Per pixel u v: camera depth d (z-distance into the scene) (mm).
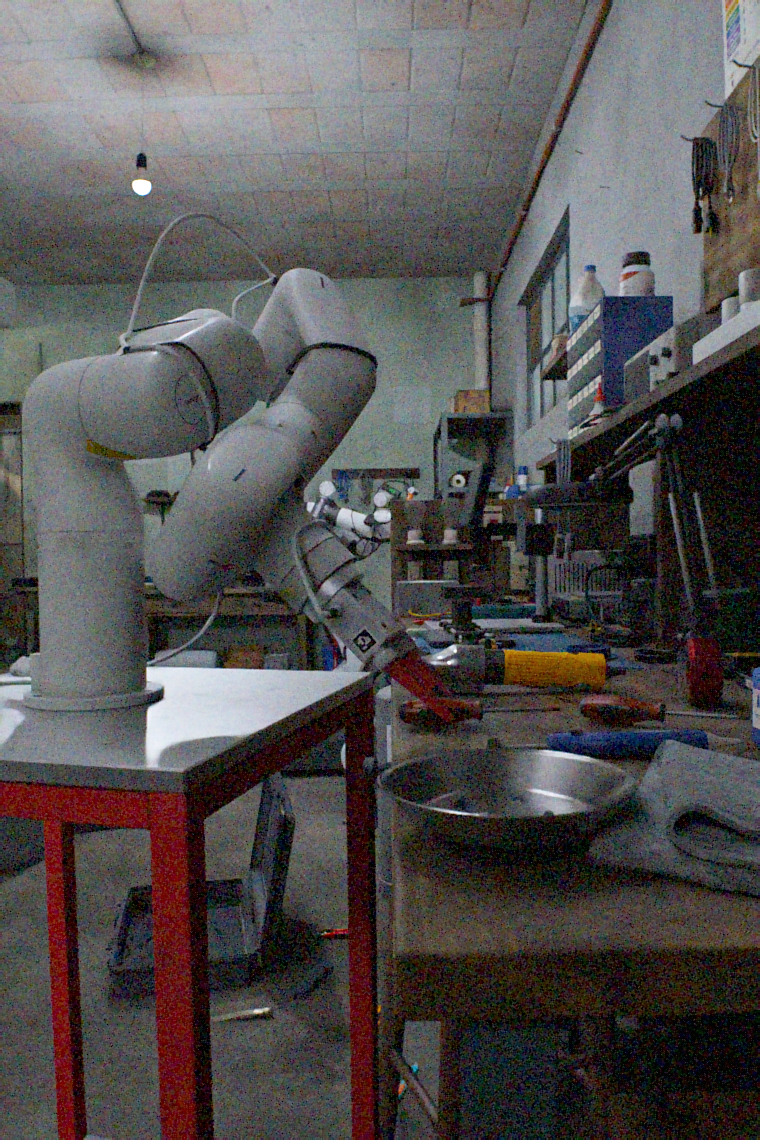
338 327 908
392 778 481
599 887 398
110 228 4847
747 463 1315
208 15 2911
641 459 1237
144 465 5875
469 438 5690
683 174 1989
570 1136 1433
